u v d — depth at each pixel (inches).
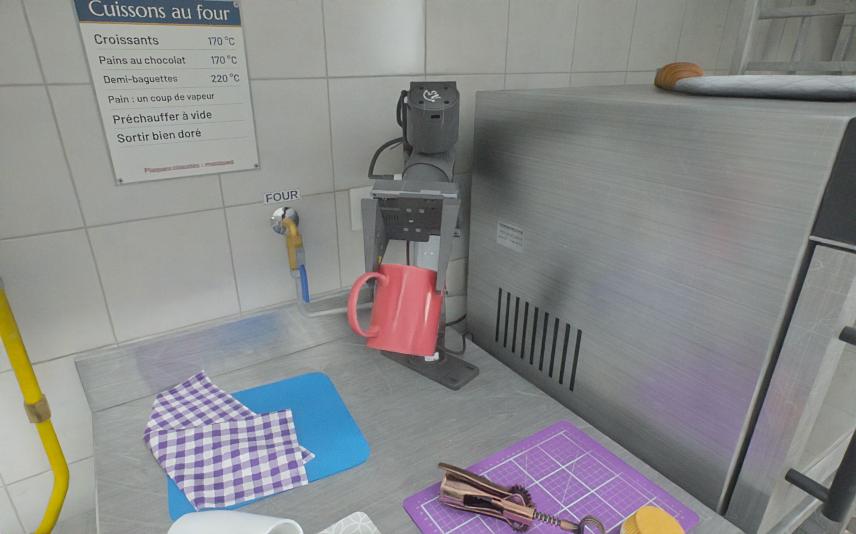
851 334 20.37
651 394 28.09
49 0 24.70
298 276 34.71
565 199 30.37
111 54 26.68
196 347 33.76
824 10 38.67
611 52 46.73
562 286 32.13
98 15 25.84
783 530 27.94
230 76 30.13
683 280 25.00
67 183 27.61
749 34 42.52
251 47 30.28
